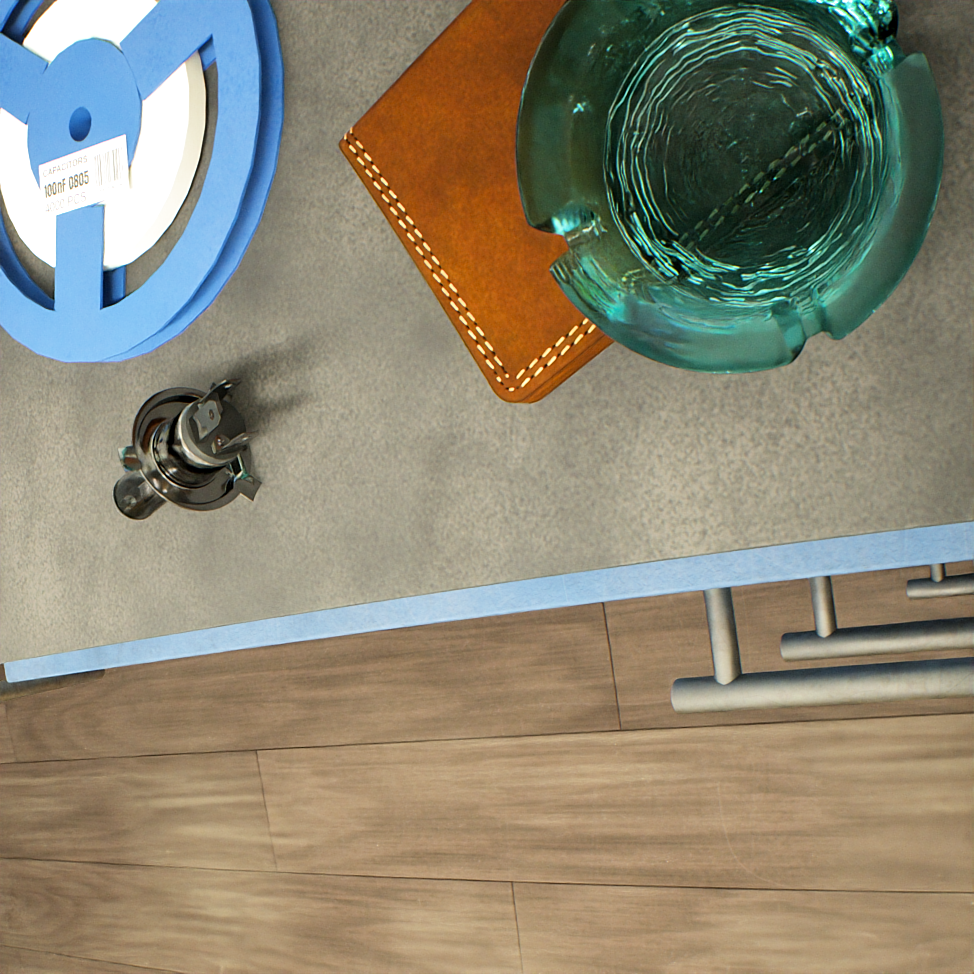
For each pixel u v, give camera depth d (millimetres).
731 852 1259
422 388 341
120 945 2131
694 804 1283
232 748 1816
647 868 1344
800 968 1218
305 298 365
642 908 1359
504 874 1499
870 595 1083
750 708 367
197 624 433
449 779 1533
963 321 226
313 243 357
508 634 1421
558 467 315
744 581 303
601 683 1341
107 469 451
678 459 289
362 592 375
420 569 357
